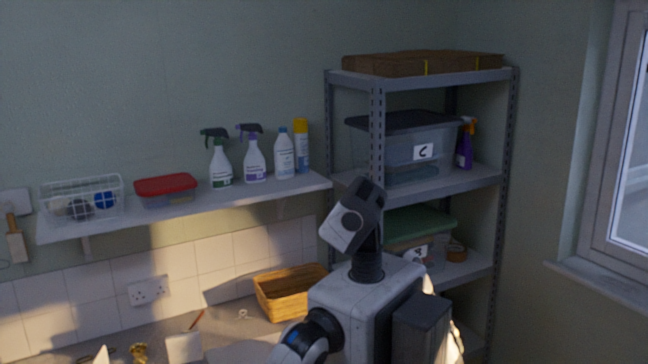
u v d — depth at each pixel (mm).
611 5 1652
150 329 1830
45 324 1687
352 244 1110
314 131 1985
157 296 1820
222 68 1740
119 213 1538
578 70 1696
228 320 1855
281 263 2077
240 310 1908
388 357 1182
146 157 1701
